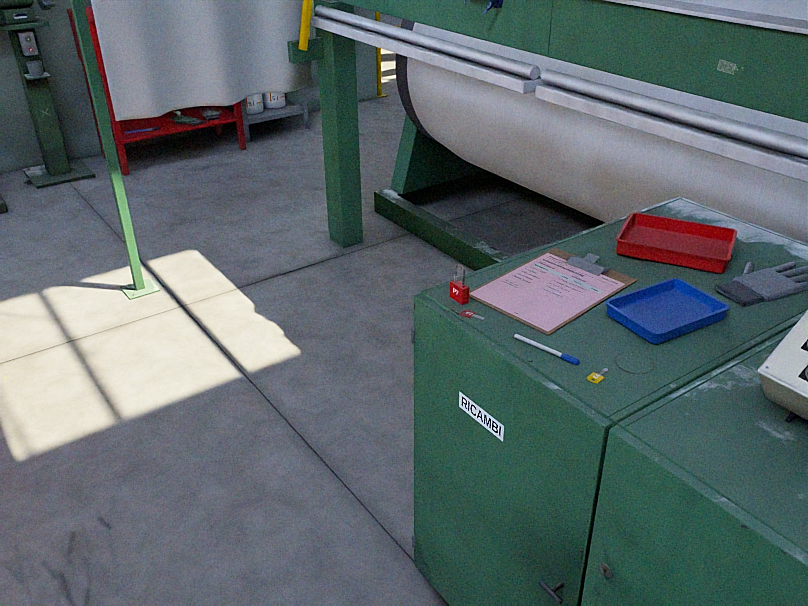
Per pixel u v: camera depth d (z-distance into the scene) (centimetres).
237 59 335.3
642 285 167.8
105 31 300.7
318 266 372.7
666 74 209.3
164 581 213.9
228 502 239.0
